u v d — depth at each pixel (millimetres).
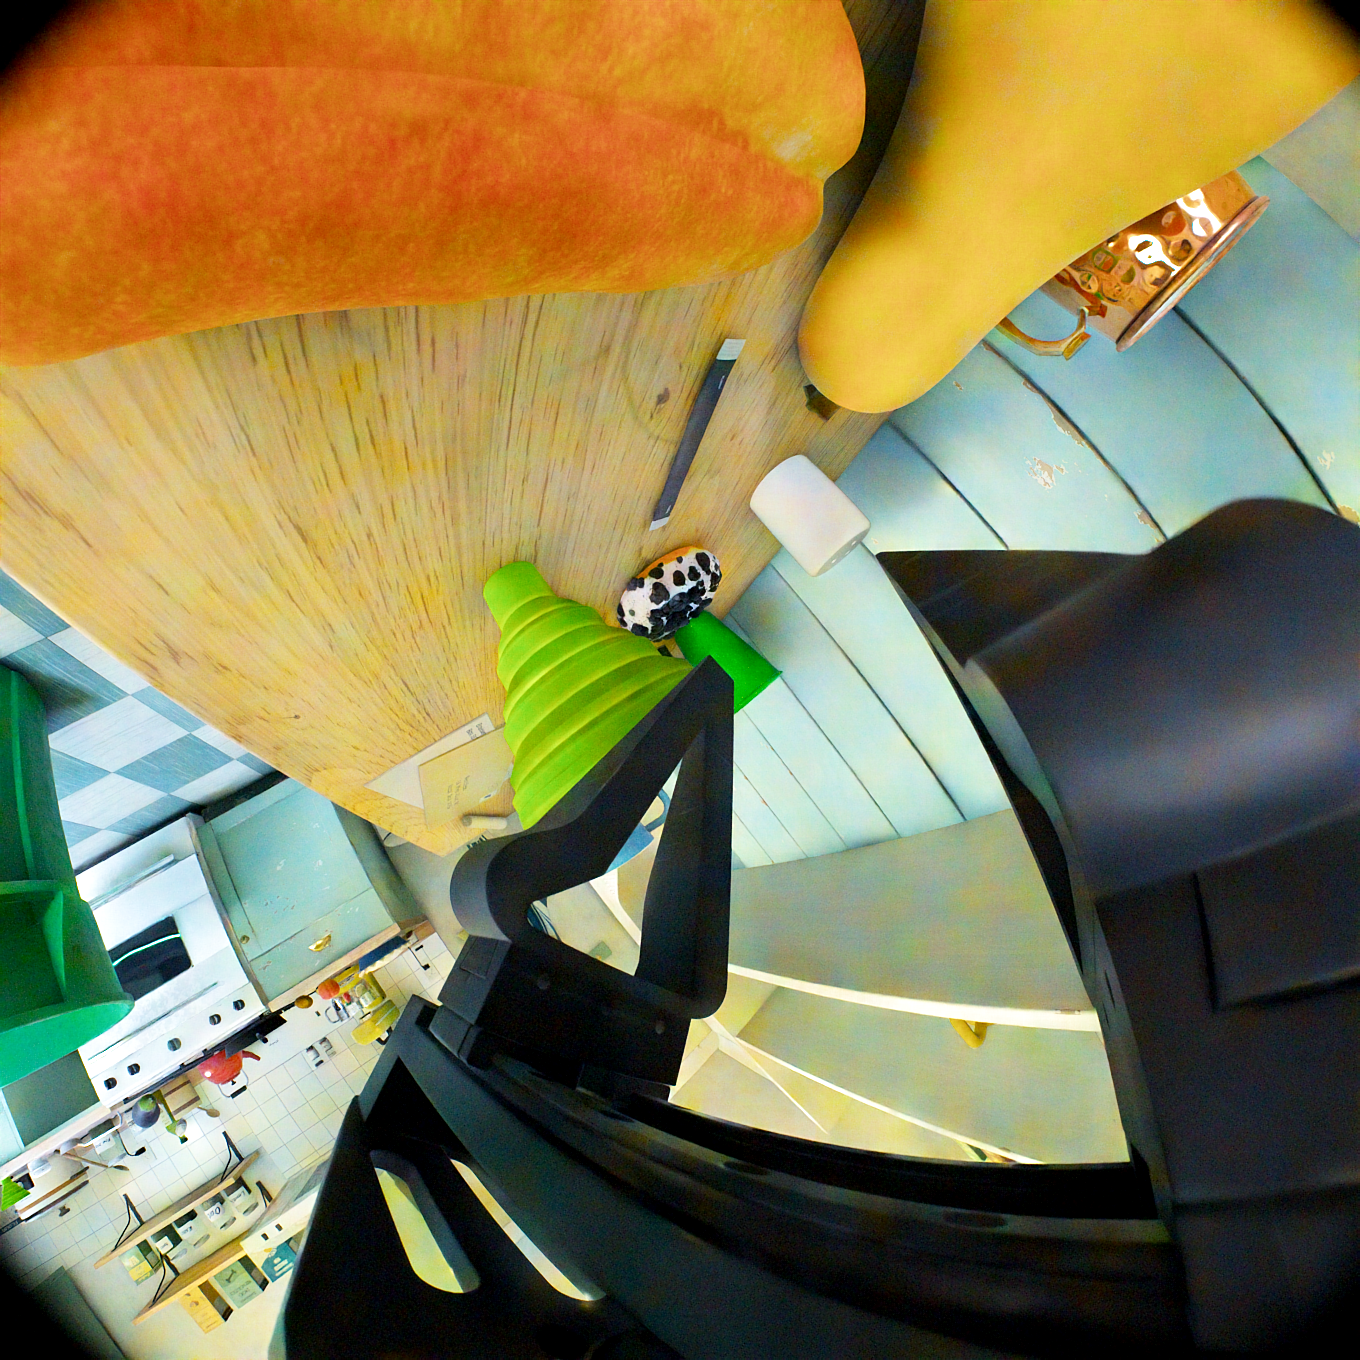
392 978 1519
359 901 1233
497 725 320
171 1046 619
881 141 76
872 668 404
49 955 232
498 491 132
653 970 72
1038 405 209
